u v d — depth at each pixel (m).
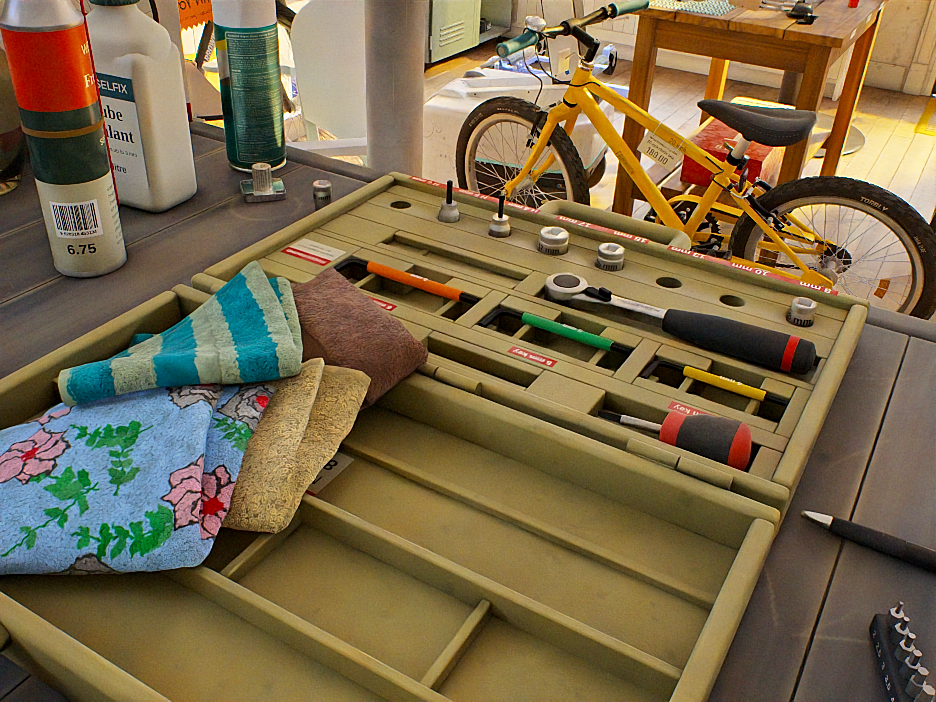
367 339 0.563
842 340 0.621
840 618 0.460
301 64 1.986
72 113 0.658
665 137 2.204
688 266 0.725
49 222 0.704
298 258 0.707
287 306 0.583
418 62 1.131
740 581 0.429
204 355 0.511
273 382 0.535
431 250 0.741
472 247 0.737
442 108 2.753
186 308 0.643
